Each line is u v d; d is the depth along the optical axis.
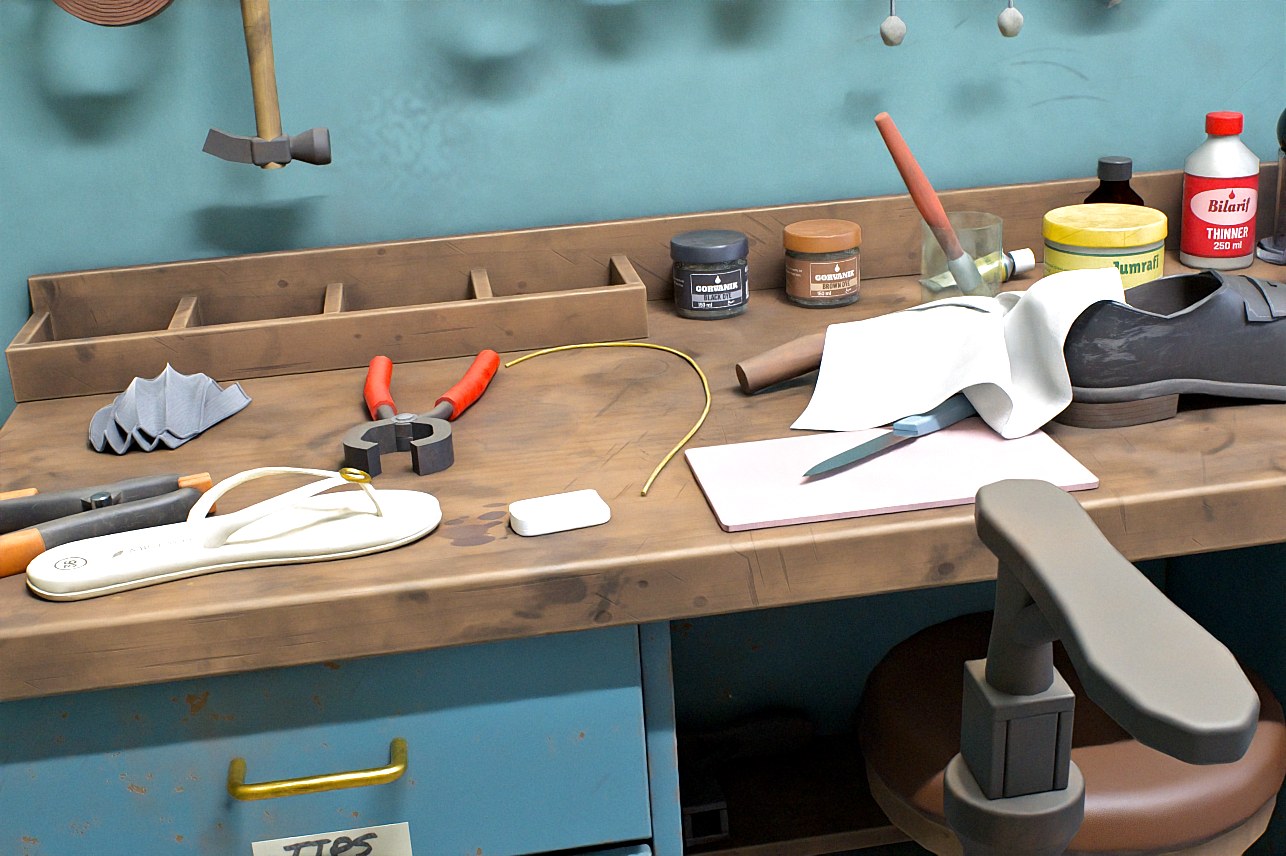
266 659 0.907
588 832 1.004
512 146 1.396
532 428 1.141
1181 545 0.977
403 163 1.386
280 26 1.332
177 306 1.378
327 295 1.352
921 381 1.136
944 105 1.444
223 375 1.287
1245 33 1.465
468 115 1.381
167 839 0.960
